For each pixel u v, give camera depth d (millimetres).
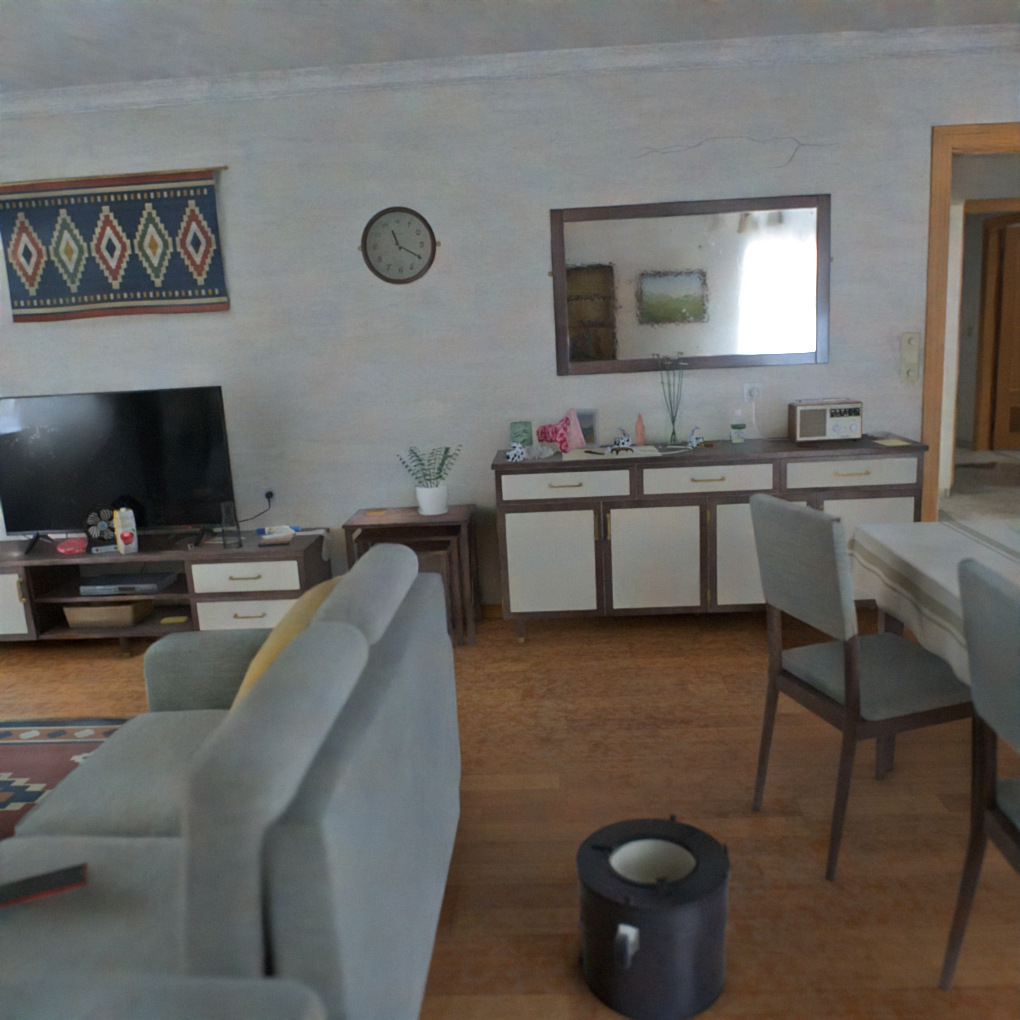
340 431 4239
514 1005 1866
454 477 4261
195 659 2392
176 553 3897
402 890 1544
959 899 1791
